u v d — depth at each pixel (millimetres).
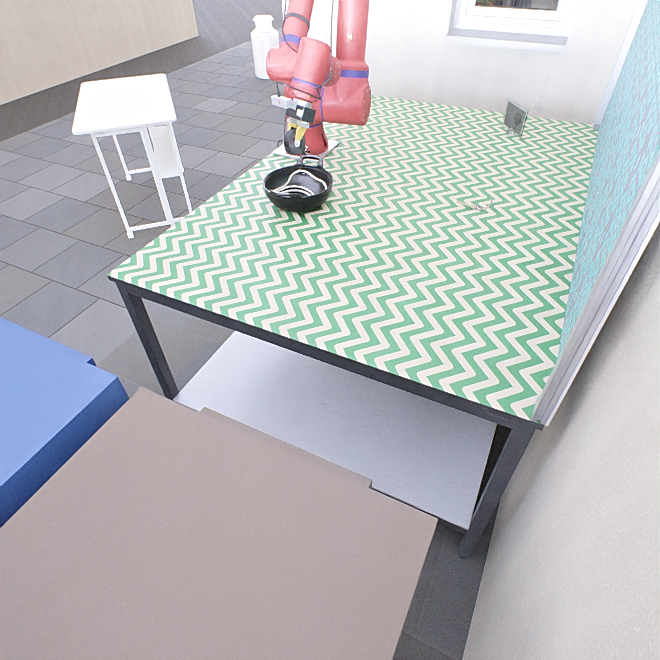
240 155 4090
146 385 2203
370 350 1173
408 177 1863
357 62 1767
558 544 773
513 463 1148
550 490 964
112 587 610
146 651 558
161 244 1545
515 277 1378
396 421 1750
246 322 1258
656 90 973
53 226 3275
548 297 1309
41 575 623
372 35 2824
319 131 1979
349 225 1608
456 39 2601
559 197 1721
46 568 629
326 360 1220
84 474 730
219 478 720
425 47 2736
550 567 775
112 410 891
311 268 1431
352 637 564
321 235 1565
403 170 1910
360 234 1565
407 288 1351
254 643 562
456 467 1608
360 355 1161
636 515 506
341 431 1723
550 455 1085
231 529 663
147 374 2253
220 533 659
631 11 2238
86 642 566
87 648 562
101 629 576
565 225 1581
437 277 1386
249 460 742
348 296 1330
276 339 1261
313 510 681
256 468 732
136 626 577
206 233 1589
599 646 491
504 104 2741
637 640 417
